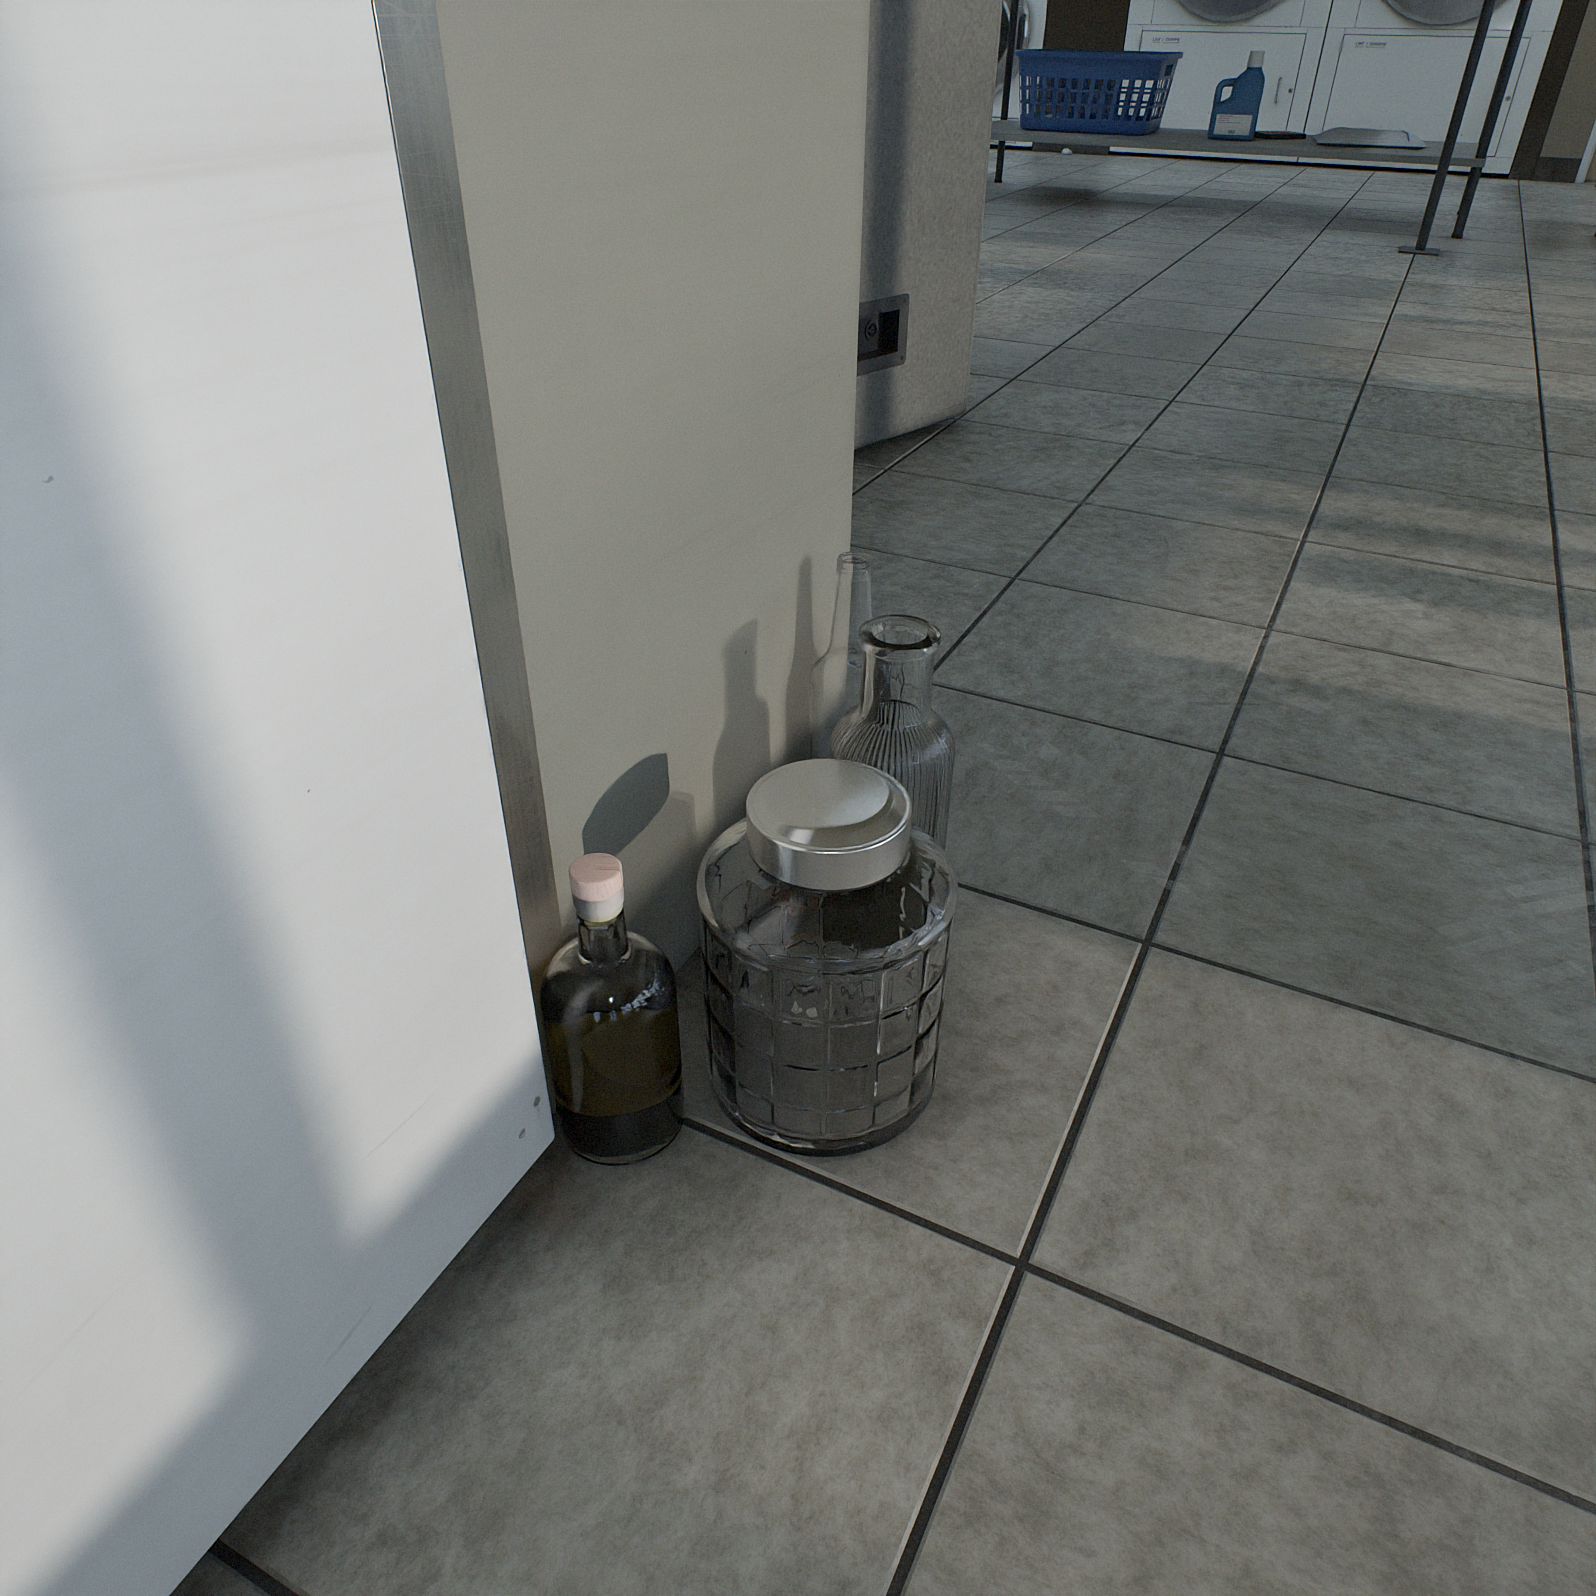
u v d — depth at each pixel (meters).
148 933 0.411
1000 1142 0.758
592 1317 0.653
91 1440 0.447
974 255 1.938
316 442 0.421
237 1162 0.479
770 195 0.718
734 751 0.879
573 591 0.641
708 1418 0.607
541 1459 0.589
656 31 0.580
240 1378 0.515
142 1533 0.485
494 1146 0.657
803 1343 0.642
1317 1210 0.718
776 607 0.880
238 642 0.413
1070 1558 0.554
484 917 0.591
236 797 0.430
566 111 0.538
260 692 0.428
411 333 0.448
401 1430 0.600
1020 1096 0.791
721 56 0.635
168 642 0.388
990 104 1.822
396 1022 0.549
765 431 0.791
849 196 0.812
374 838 0.503
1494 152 5.587
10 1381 0.407
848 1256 0.687
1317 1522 0.569
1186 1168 0.743
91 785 0.376
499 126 0.503
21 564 0.338
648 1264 0.681
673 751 0.793
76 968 0.388
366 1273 0.579
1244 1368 0.633
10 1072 0.376
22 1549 0.430
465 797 0.552
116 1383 0.451
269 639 0.425
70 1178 0.408
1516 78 5.418
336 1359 0.575
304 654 0.442
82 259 0.331
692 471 0.720
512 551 0.585
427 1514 0.566
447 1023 0.586
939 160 1.789
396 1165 0.578
